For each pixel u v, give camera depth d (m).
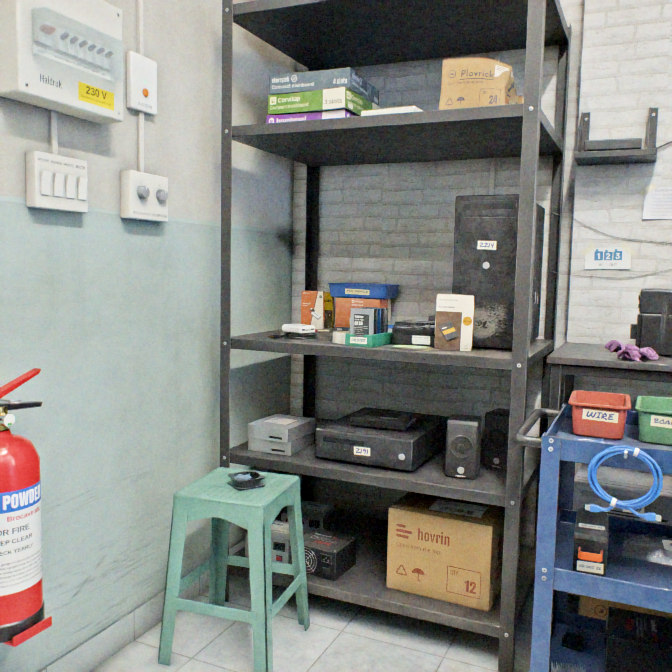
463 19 1.939
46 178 1.475
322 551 2.010
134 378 1.826
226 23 1.953
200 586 2.151
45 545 1.581
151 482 1.916
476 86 1.781
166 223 1.910
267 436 2.067
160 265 1.897
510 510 1.723
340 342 1.944
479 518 1.867
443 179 2.336
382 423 2.003
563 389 2.227
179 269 1.975
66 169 1.533
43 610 1.382
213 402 2.172
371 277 2.472
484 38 2.092
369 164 2.442
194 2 1.967
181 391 2.017
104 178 1.684
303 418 2.181
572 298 2.137
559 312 2.213
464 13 1.894
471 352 1.802
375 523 2.463
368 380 2.508
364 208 2.463
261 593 1.683
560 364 1.753
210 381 2.150
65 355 1.603
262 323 2.422
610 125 2.055
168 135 1.896
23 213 1.473
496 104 1.768
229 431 2.055
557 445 1.338
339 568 2.019
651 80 2.000
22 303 1.484
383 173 2.423
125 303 1.778
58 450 1.600
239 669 1.753
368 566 2.103
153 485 1.924
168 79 1.882
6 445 1.300
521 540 2.321
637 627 1.552
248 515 1.690
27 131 1.470
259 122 2.326
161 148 1.872
